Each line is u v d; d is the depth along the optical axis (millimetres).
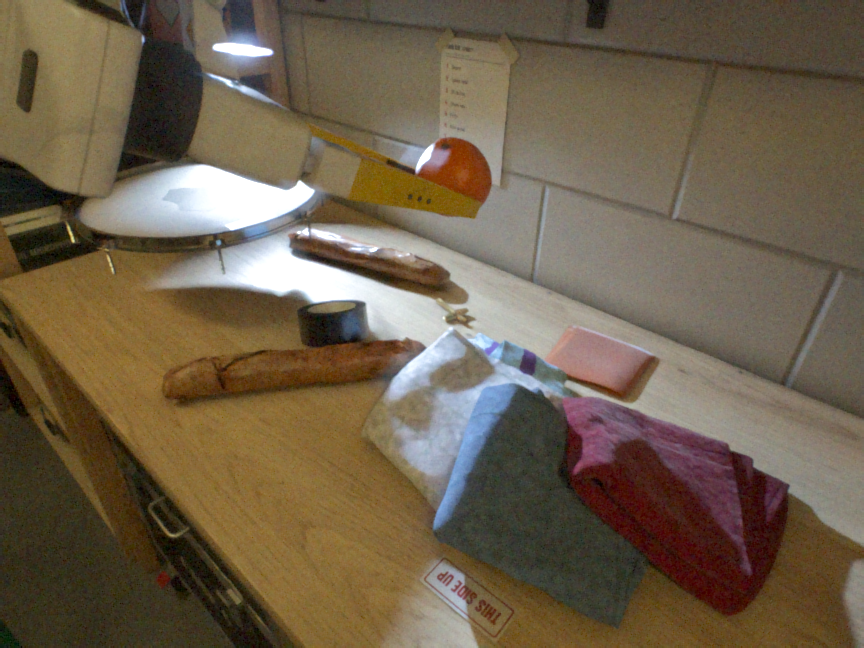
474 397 624
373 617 476
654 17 682
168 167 991
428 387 632
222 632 1138
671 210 761
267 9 1129
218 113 267
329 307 818
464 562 521
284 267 1005
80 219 790
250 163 274
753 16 614
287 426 667
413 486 595
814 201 644
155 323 846
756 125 653
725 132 678
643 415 649
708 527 519
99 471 1186
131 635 1274
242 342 809
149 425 664
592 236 861
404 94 1009
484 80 880
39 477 1650
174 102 261
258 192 892
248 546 531
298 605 484
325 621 473
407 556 525
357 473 608
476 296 931
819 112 608
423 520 559
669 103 709
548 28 778
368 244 992
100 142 200
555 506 534
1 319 1580
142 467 1016
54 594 1352
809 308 692
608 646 459
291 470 610
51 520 1527
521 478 536
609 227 835
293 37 1156
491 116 898
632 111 744
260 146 271
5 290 920
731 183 696
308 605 484
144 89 251
